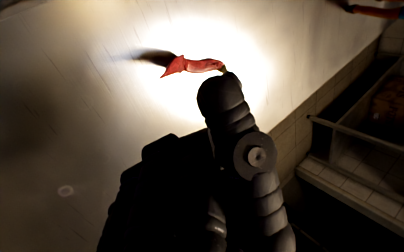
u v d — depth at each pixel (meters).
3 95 0.118
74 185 0.160
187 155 0.078
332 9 0.264
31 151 0.136
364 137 1.582
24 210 0.146
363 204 1.727
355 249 2.557
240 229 0.066
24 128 0.129
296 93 0.285
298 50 0.254
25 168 0.137
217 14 0.176
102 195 0.176
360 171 1.942
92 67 0.139
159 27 0.153
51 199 0.154
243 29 0.196
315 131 2.142
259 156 0.061
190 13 0.162
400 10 0.218
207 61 0.182
